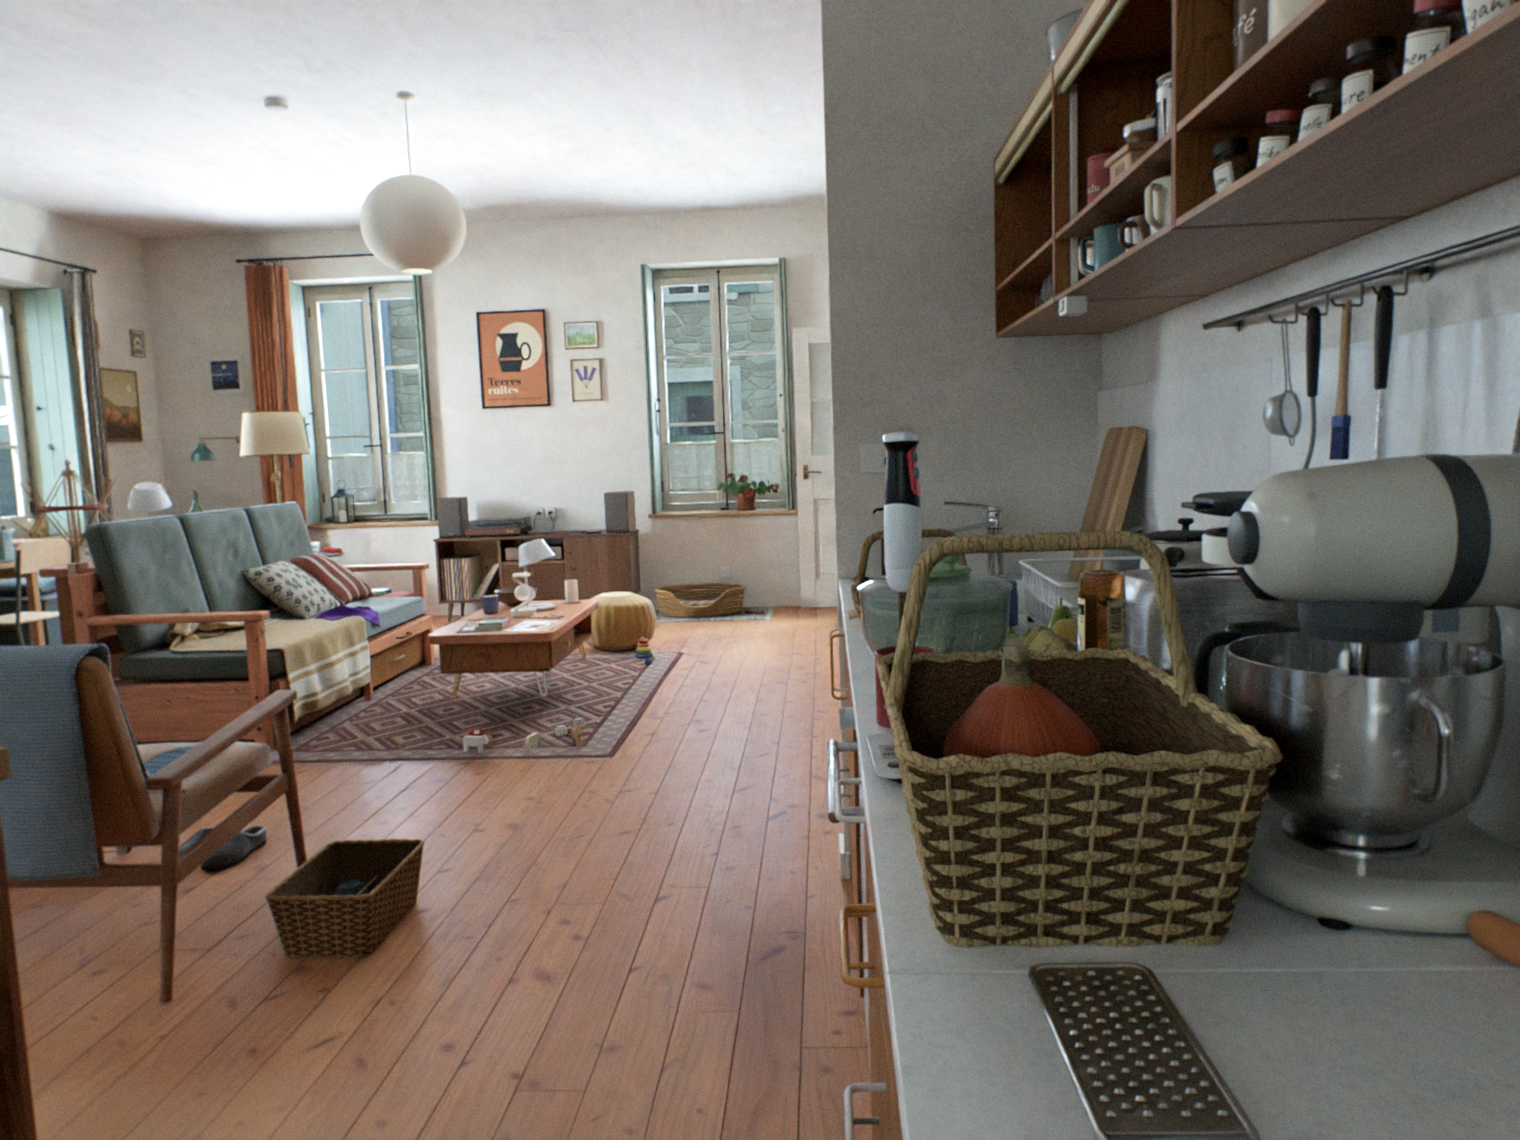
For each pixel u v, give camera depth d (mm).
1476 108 926
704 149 6589
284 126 5844
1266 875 869
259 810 3041
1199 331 2207
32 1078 2277
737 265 8578
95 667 2461
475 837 3623
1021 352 2984
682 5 4440
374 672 5898
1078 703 1152
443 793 4110
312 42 4690
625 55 4977
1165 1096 620
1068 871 799
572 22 4574
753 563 8570
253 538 5968
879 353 3007
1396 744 814
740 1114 2067
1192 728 939
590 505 8597
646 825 3679
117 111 5501
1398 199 1291
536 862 3382
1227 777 772
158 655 4852
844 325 3004
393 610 6126
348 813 3917
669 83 5379
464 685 6016
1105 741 1147
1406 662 967
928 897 907
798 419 8273
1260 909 867
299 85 5218
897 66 2921
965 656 1160
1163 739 1007
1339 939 812
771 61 5123
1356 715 820
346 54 4842
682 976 2616
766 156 6799
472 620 5535
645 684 5874
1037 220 2828
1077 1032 687
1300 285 1739
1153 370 2520
